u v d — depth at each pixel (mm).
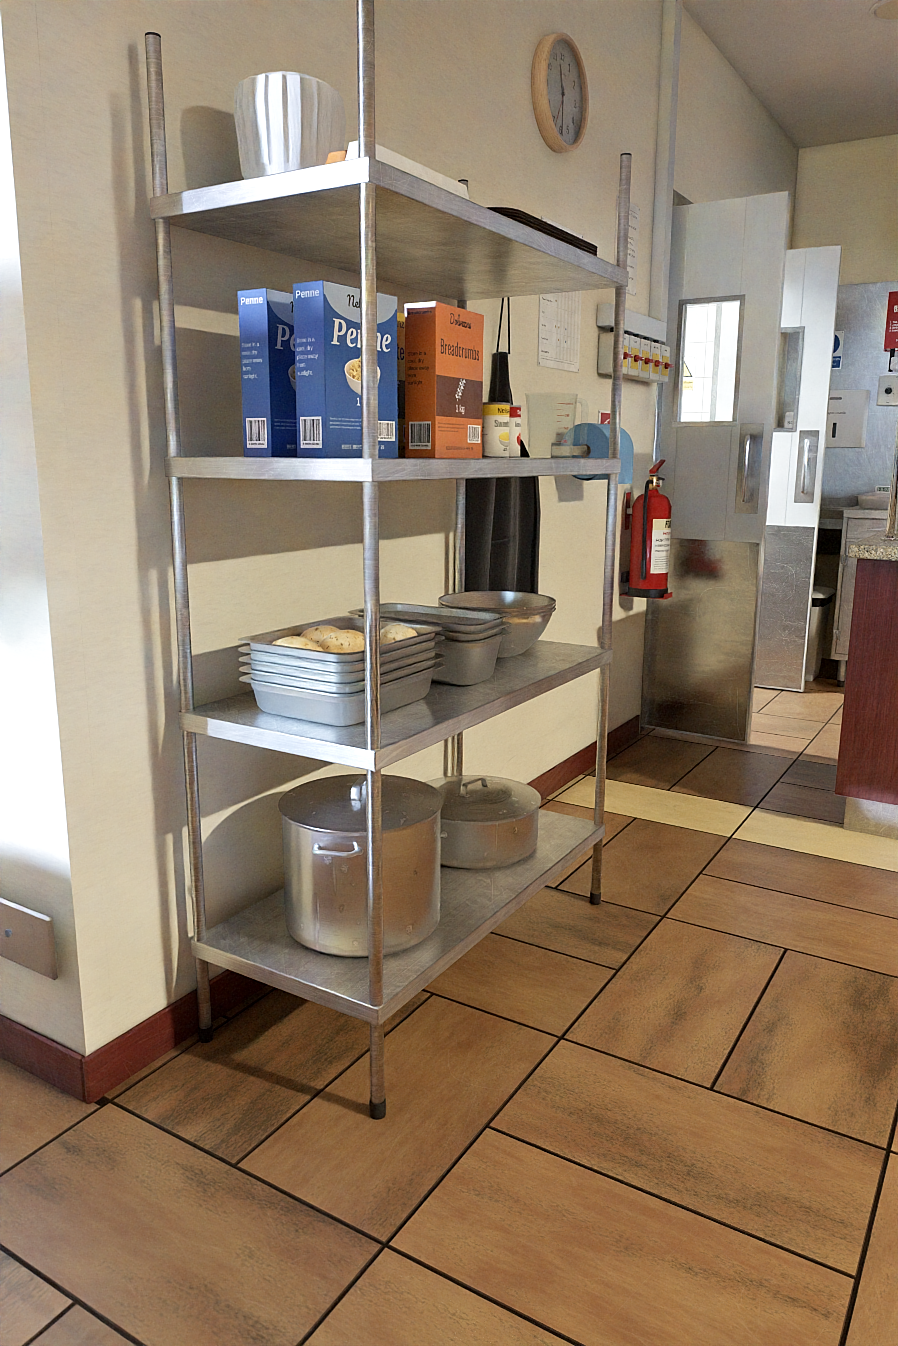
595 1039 1921
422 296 2328
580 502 3261
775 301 3519
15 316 1456
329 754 1588
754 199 3497
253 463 1562
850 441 5168
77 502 1565
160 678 1760
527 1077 1805
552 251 1854
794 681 4746
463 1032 1941
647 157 3410
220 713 1753
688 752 3784
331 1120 1681
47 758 1614
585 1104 1728
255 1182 1536
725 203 3555
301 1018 1985
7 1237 1423
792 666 4738
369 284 1392
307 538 2068
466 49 2364
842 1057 1867
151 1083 1776
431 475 1582
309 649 1643
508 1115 1697
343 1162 1581
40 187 1443
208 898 1935
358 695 1629
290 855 1814
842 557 4715
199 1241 1419
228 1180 1540
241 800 1985
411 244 1762
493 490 2627
